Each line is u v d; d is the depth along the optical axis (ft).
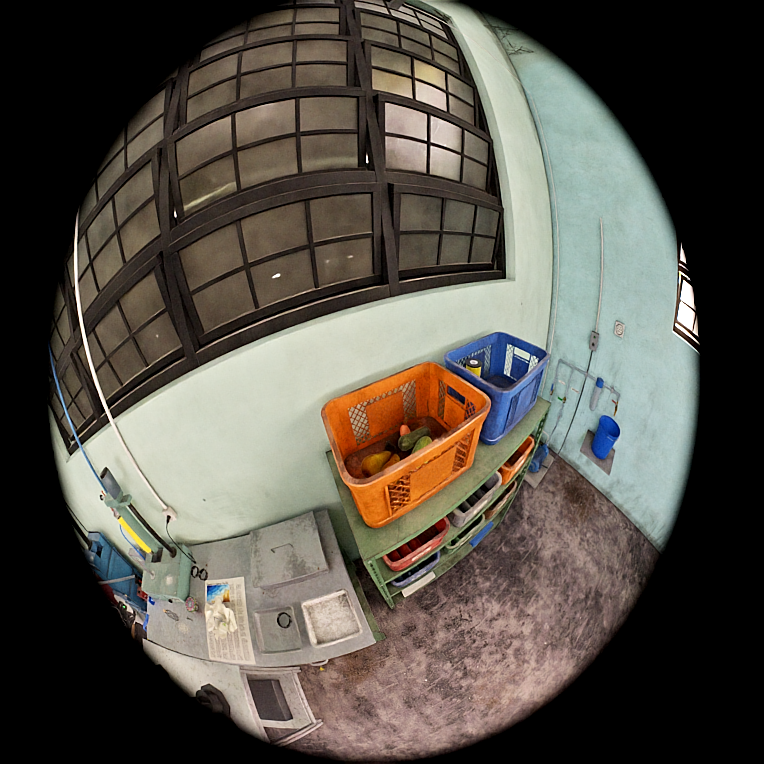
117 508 0.914
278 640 1.305
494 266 3.909
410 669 1.922
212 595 1.571
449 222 8.615
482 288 3.129
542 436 6.052
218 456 2.162
